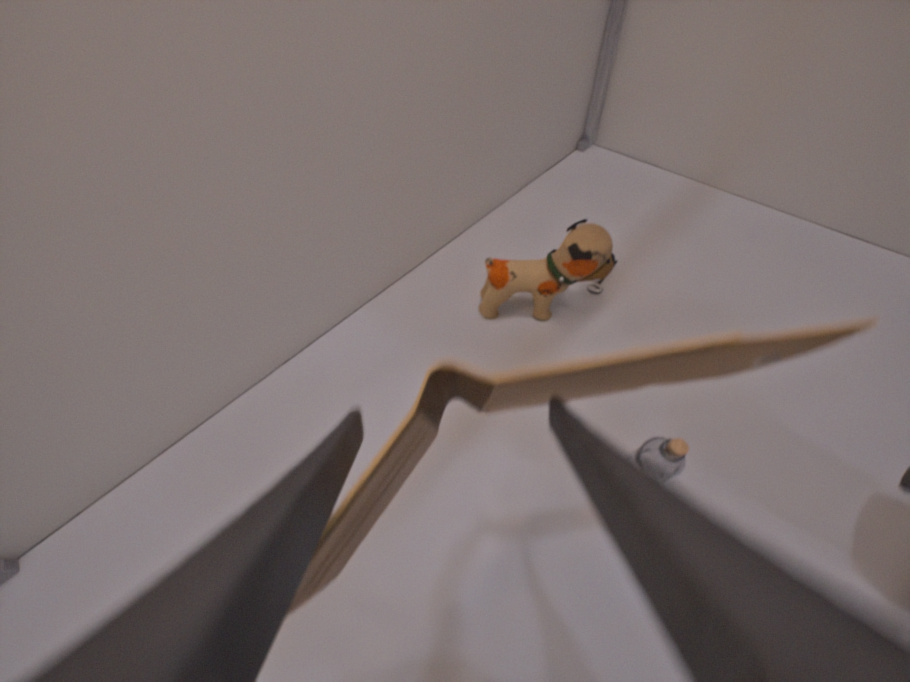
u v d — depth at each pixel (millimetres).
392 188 486
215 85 299
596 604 339
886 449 379
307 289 488
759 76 503
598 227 414
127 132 280
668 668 309
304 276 472
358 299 568
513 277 464
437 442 443
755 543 53
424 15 381
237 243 388
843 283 494
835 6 419
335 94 367
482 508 396
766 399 422
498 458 424
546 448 423
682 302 510
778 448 392
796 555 340
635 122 663
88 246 304
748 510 364
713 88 549
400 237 551
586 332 503
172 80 280
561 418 106
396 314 565
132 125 280
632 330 496
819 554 338
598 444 85
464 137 520
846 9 415
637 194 648
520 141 611
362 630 350
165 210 326
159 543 419
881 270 498
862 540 340
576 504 387
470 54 446
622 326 501
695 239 572
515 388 114
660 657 313
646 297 523
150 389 418
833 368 432
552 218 641
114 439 424
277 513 68
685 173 654
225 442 480
